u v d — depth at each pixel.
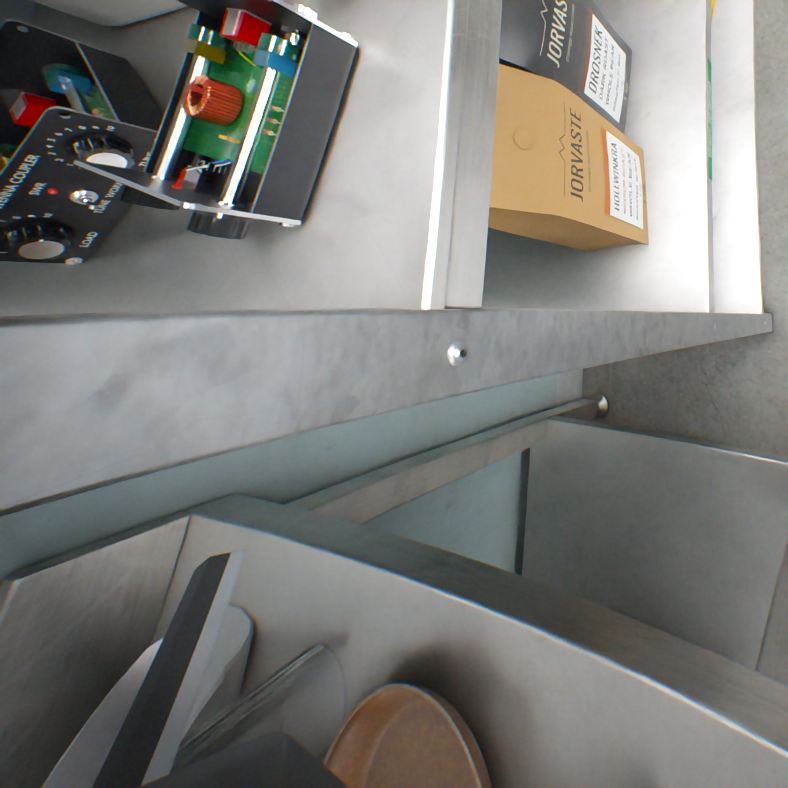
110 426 0.115
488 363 0.218
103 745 0.426
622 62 0.655
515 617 0.323
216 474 0.527
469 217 0.218
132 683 0.436
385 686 0.328
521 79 0.437
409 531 0.724
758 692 0.276
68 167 0.286
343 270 0.218
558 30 0.508
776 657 0.332
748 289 0.921
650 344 0.395
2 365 0.104
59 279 0.335
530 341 0.248
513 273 0.721
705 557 0.756
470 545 0.828
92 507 0.460
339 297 0.216
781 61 1.094
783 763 0.248
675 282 0.599
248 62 0.259
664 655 0.295
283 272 0.238
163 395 0.122
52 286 0.337
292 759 0.092
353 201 0.224
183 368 0.125
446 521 0.784
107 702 0.427
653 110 0.658
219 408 0.131
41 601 0.427
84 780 0.421
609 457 0.852
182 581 0.479
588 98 0.575
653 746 0.274
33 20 0.434
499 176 0.406
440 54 0.214
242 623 0.431
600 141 0.522
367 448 0.668
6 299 0.359
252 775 0.087
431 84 0.213
